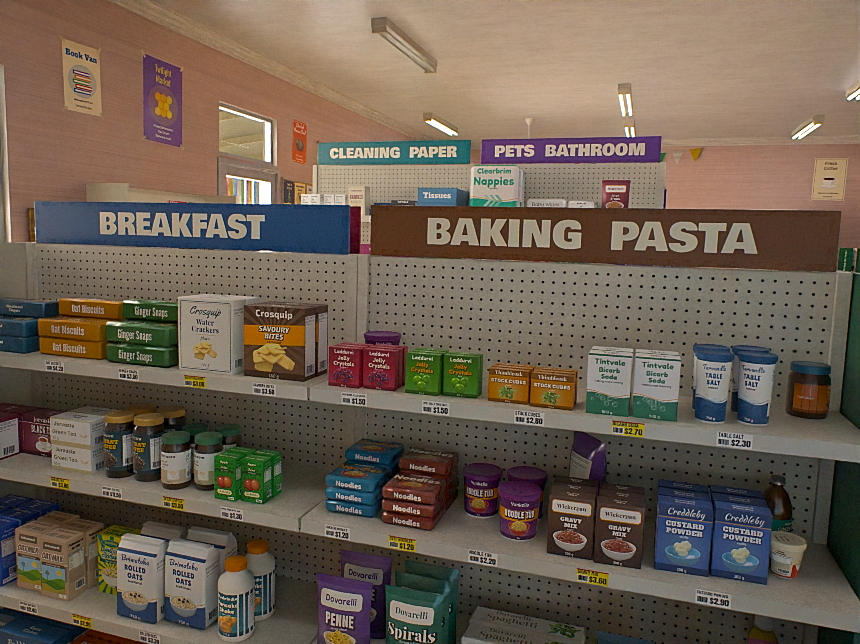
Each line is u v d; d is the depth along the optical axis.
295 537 1.919
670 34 5.099
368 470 1.606
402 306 1.747
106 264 2.033
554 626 1.581
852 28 4.846
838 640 1.365
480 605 1.762
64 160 4.144
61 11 4.058
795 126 8.819
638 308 1.564
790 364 1.410
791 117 8.218
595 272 1.587
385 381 1.524
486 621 1.594
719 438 1.275
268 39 5.519
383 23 4.879
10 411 1.931
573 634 1.551
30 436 1.913
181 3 4.704
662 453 1.580
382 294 1.762
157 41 4.848
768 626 1.472
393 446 1.699
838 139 9.489
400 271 1.740
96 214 2.021
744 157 9.924
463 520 1.551
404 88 7.199
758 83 6.553
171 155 5.062
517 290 1.649
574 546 1.380
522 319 1.652
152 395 2.027
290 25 5.133
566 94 7.276
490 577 1.745
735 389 1.394
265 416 1.910
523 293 1.645
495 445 1.706
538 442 1.670
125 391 2.058
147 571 1.679
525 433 1.678
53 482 1.761
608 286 1.581
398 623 1.490
